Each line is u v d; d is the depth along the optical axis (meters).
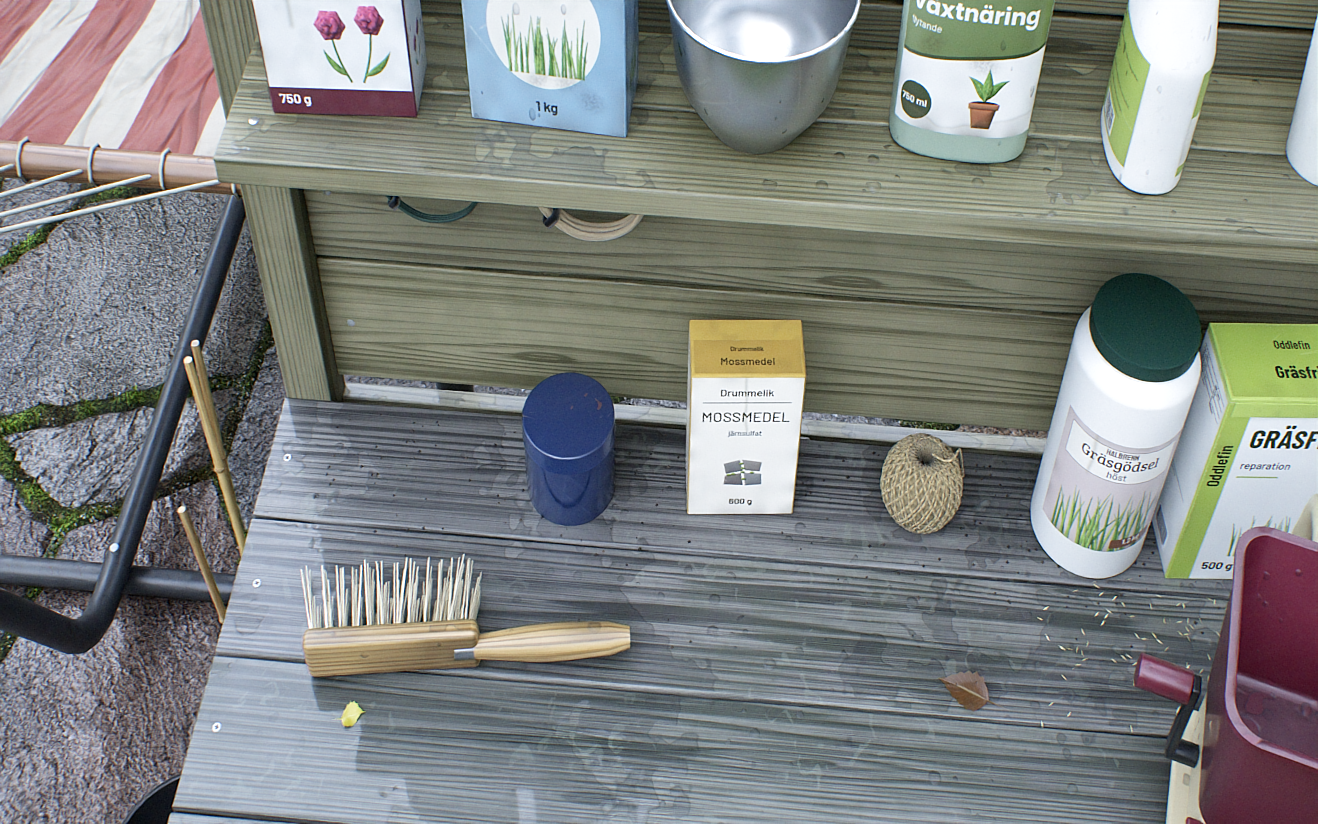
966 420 1.375
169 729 2.160
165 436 2.376
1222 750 0.979
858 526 1.310
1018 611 1.262
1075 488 1.225
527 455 1.278
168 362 2.569
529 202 1.039
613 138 1.056
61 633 2.024
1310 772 0.940
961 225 1.024
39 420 2.488
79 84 1.642
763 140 1.016
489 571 1.274
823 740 1.187
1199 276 1.243
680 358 1.351
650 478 1.336
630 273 1.289
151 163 1.492
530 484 1.299
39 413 2.491
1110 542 1.246
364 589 1.260
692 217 1.037
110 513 2.378
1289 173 1.049
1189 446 1.228
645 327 1.329
